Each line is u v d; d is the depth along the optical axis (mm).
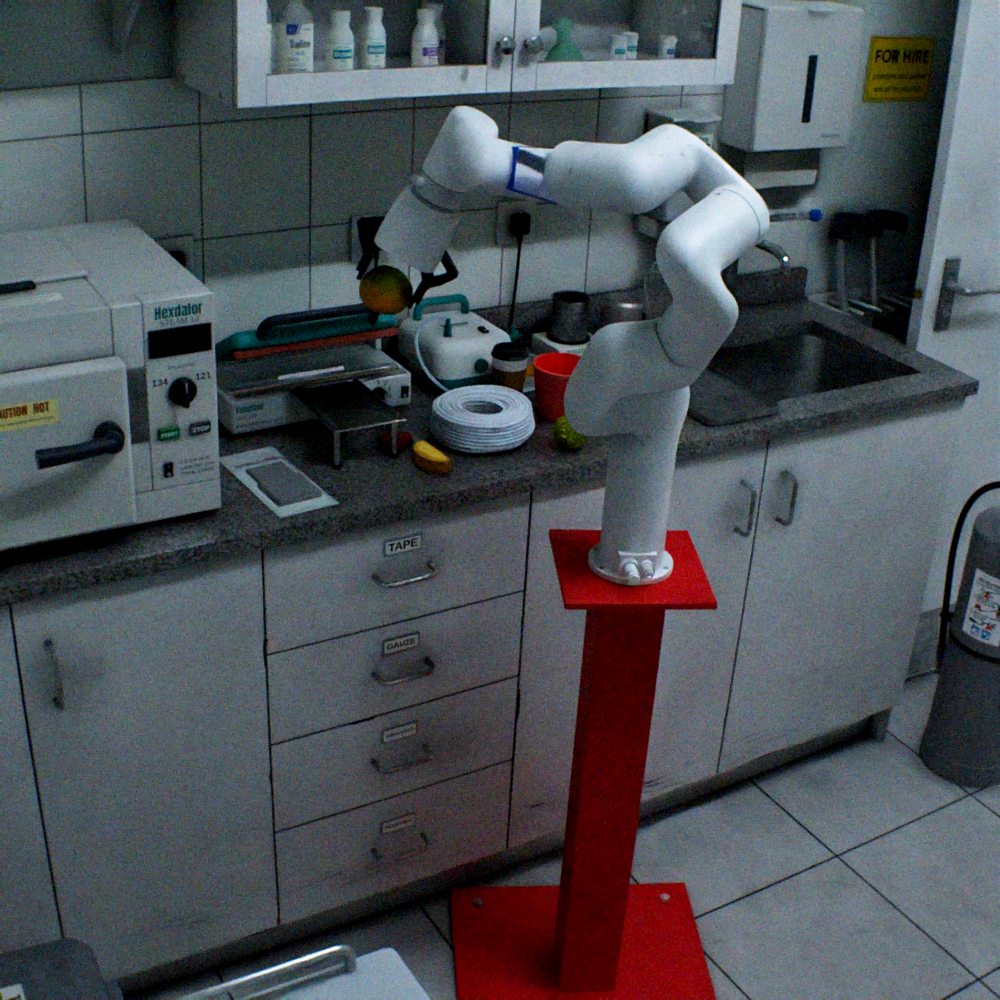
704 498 2405
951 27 2999
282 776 2164
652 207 1666
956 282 2798
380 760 2260
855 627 2800
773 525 2531
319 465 2146
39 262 1890
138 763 2008
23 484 1749
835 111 2760
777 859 2694
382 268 2027
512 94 2489
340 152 2360
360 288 2024
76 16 2031
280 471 2103
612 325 1757
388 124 2385
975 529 2766
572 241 2695
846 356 2865
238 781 2122
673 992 2342
